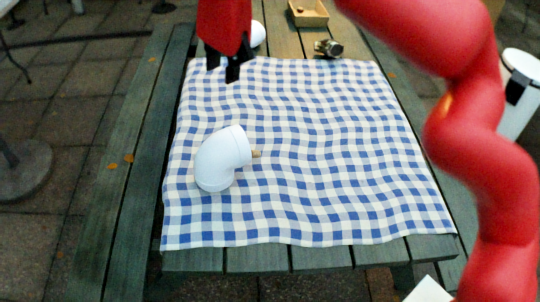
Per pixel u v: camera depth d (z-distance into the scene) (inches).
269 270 27.93
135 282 37.82
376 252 29.36
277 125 39.82
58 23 120.80
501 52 85.11
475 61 14.79
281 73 47.10
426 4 11.69
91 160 72.77
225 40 20.85
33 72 96.60
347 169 35.79
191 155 35.84
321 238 30.13
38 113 83.00
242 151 30.25
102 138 77.57
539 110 97.12
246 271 27.78
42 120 81.13
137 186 47.36
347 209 32.37
